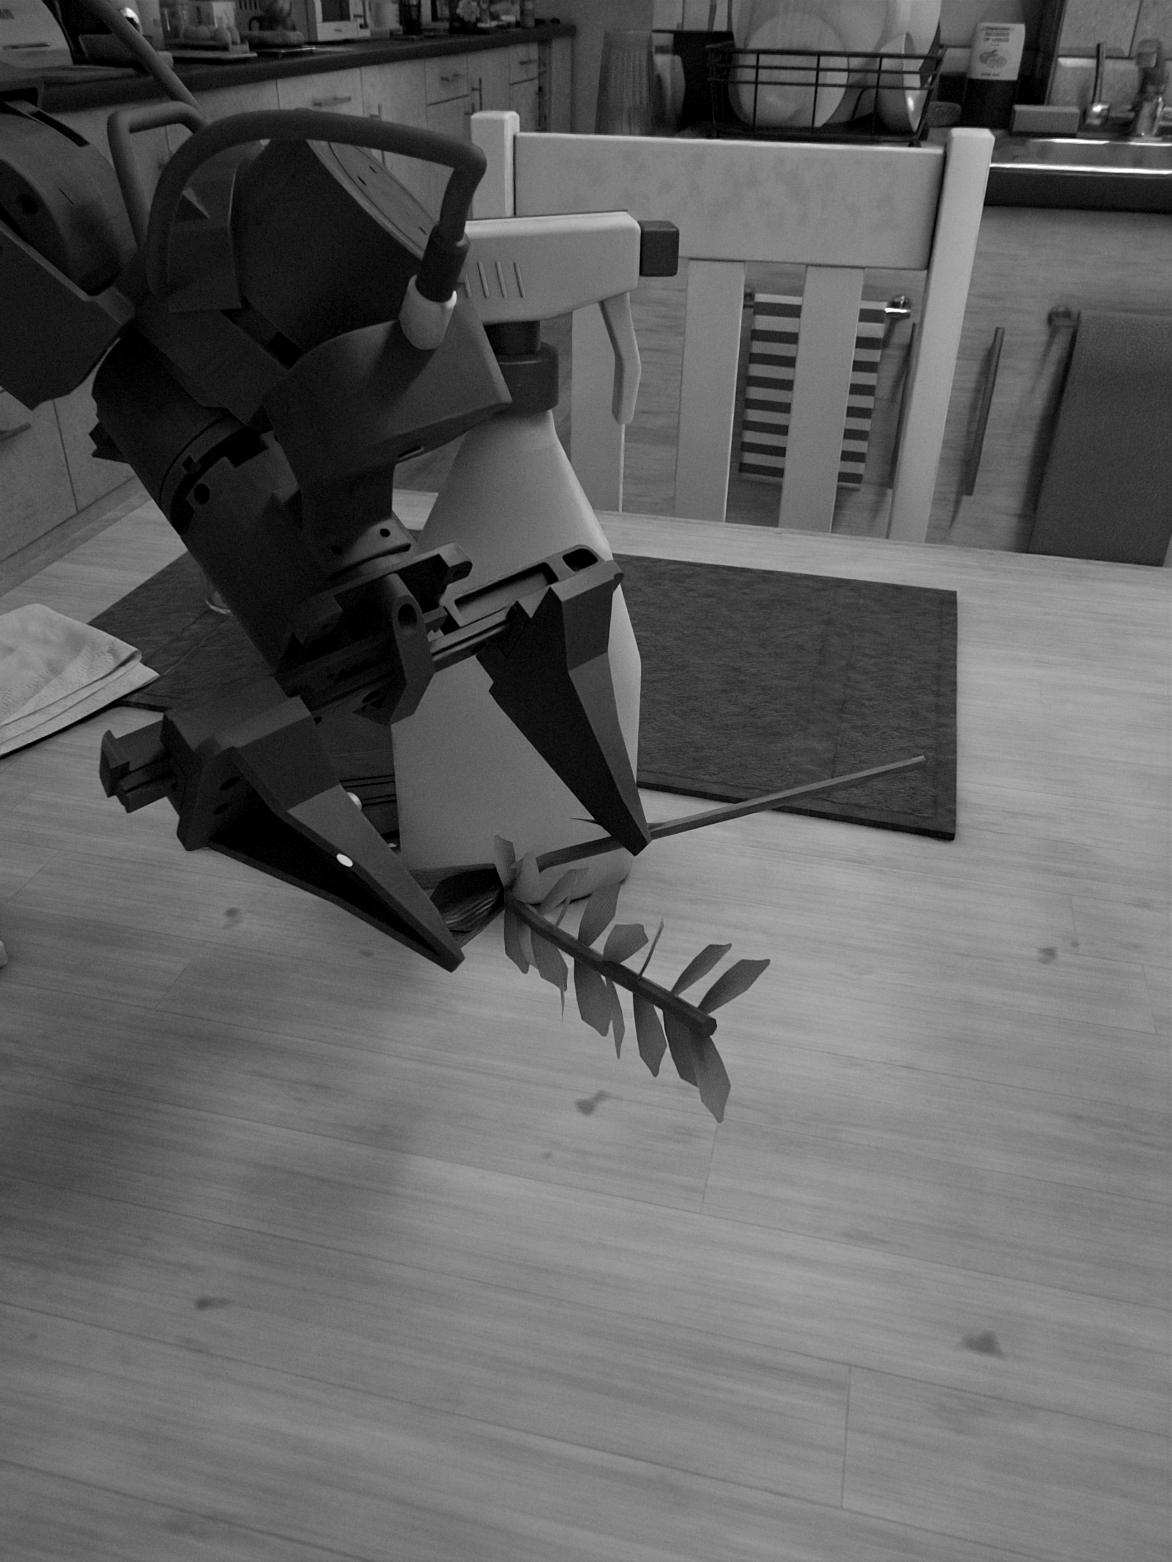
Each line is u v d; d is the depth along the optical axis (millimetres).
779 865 568
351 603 341
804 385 1064
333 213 320
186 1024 476
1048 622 792
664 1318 374
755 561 868
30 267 319
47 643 711
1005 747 660
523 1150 427
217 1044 467
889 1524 325
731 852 576
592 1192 413
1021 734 672
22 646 711
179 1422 345
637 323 1688
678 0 2074
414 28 4608
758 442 1680
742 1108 445
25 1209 403
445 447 3413
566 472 454
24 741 639
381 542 345
